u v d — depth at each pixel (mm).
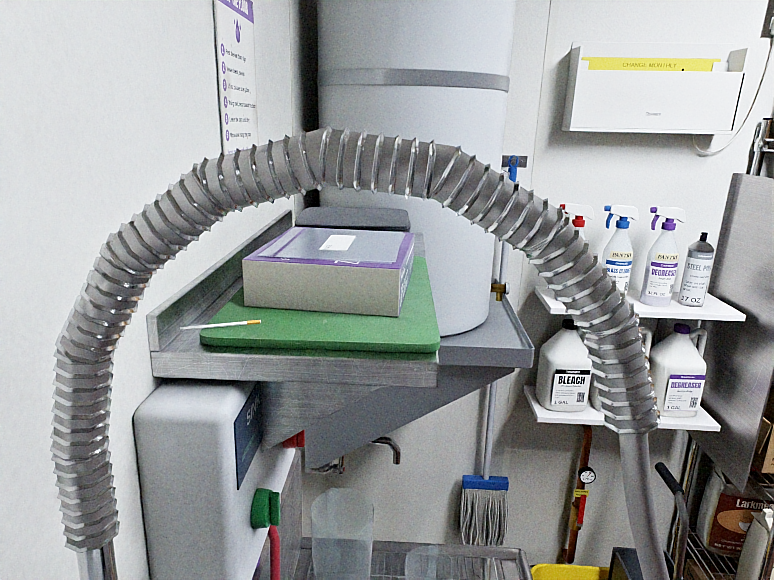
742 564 1664
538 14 1544
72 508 304
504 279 1711
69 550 444
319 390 645
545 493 1995
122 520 526
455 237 1249
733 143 1625
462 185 244
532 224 250
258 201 260
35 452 397
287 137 253
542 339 1824
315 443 1372
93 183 455
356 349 579
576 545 2055
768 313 1487
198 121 674
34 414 394
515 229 250
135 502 551
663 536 2028
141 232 259
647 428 277
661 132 1539
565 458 1951
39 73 387
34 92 382
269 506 647
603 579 1919
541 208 251
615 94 1515
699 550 2039
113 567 330
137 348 540
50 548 420
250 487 627
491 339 1324
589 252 261
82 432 291
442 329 1306
